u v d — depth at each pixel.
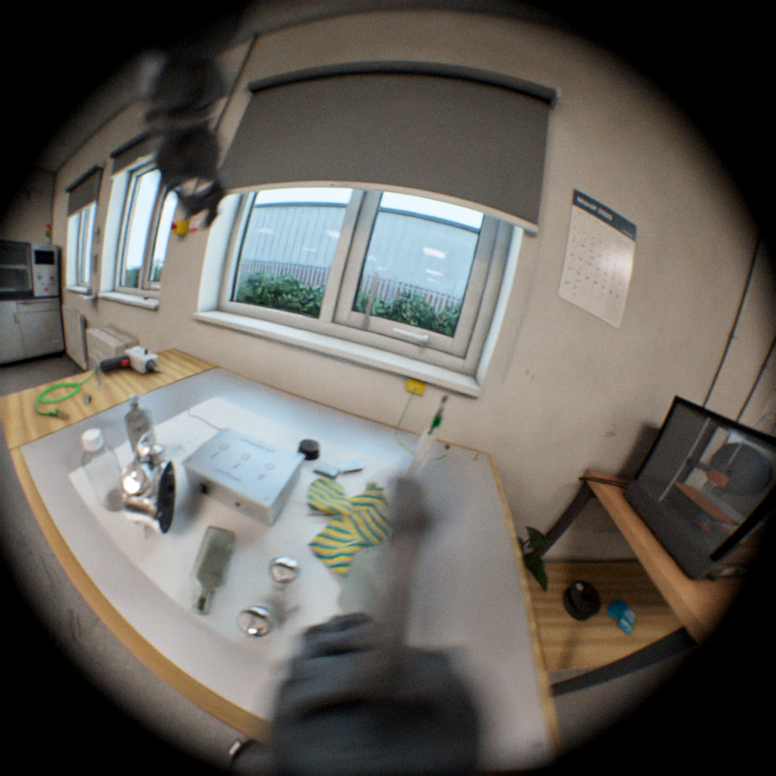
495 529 0.423
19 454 0.157
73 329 1.241
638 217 0.427
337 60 0.433
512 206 0.549
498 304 0.758
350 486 0.475
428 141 0.526
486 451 0.812
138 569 0.164
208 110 0.064
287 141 0.591
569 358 0.660
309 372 0.860
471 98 0.428
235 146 0.615
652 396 0.595
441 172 0.559
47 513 0.134
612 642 0.396
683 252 0.396
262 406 0.676
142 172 0.871
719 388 0.463
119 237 1.054
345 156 0.589
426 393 0.798
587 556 0.866
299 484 0.442
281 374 0.887
